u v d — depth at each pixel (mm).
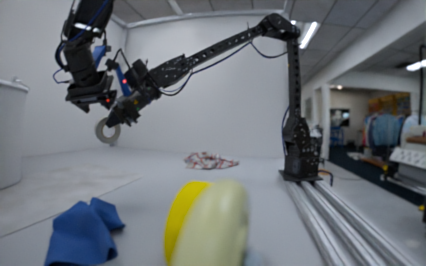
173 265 69
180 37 1251
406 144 2085
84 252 174
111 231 259
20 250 135
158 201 425
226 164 851
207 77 1205
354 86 4969
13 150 316
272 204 431
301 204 377
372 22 2285
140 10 2528
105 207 312
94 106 1088
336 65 4081
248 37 571
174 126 1226
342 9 2179
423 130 1839
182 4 2472
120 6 2337
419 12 1284
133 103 457
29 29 552
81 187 419
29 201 263
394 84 4683
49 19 652
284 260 215
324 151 4895
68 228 213
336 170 3533
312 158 577
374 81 4838
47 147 717
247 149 1146
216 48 543
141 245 238
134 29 1322
